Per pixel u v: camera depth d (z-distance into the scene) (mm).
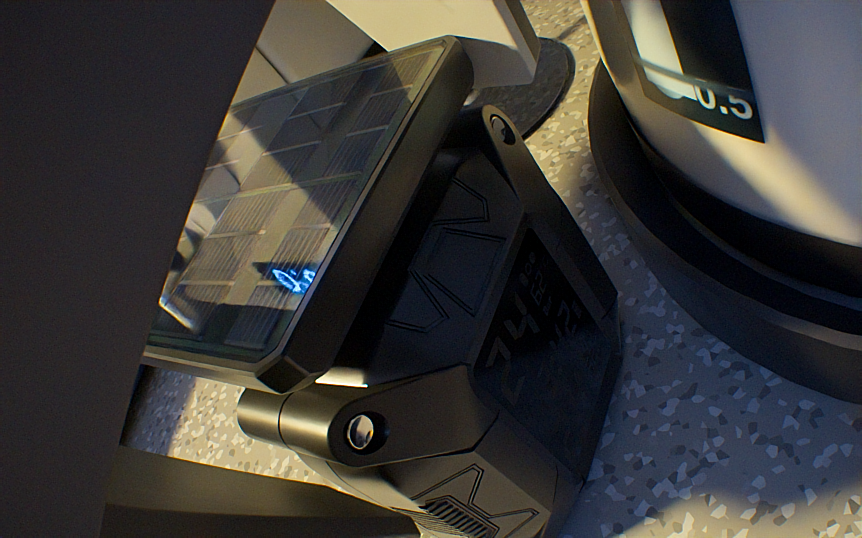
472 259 93
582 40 227
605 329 122
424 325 88
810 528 93
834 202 82
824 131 75
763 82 77
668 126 106
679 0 78
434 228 94
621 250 157
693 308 125
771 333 102
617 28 101
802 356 100
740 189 99
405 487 88
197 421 215
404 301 89
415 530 85
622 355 139
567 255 109
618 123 157
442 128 90
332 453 80
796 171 84
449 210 96
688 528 107
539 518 104
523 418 100
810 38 66
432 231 95
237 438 197
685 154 108
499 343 95
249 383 72
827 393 103
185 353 79
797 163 83
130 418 245
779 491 101
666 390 127
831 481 95
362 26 99
